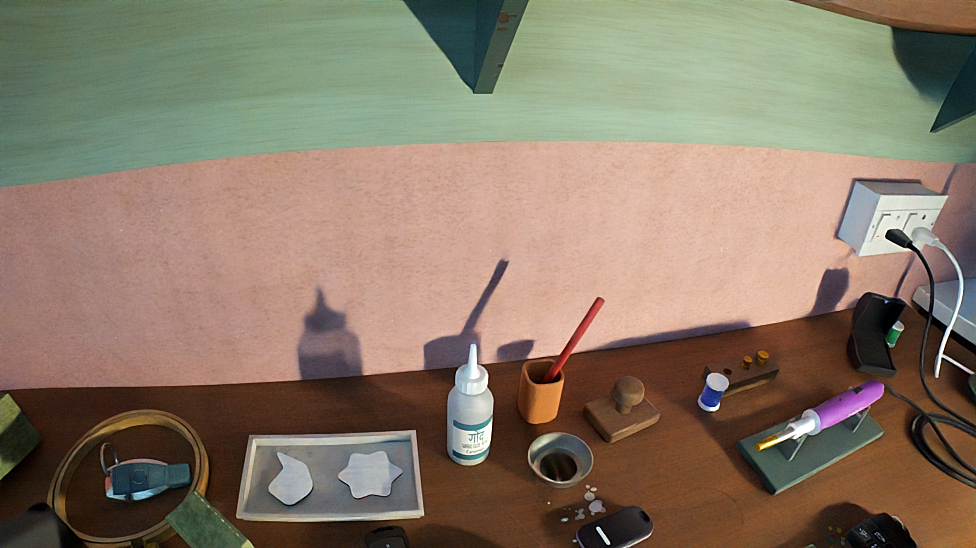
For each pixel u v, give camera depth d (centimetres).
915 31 43.1
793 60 42.6
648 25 38.8
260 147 38.1
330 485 42.0
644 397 51.0
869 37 42.5
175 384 50.3
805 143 48.1
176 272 43.7
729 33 40.2
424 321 52.3
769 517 39.3
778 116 45.7
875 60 44.1
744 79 42.9
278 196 42.3
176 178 39.3
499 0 29.7
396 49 36.4
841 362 57.3
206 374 50.4
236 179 40.7
